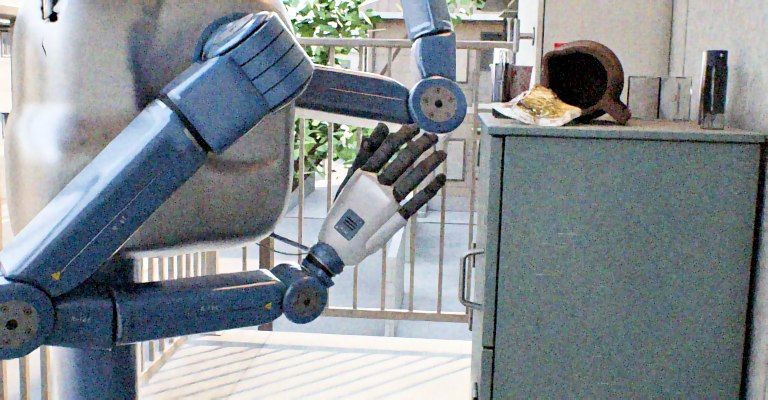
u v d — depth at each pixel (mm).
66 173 1283
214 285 1386
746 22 1471
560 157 1374
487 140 1491
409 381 3215
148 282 1375
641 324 1397
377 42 3496
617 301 1396
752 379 1383
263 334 3741
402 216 1453
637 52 1979
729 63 1554
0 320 1202
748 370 1402
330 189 3614
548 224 1389
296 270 1465
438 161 1485
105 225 1235
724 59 1390
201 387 3102
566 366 1417
